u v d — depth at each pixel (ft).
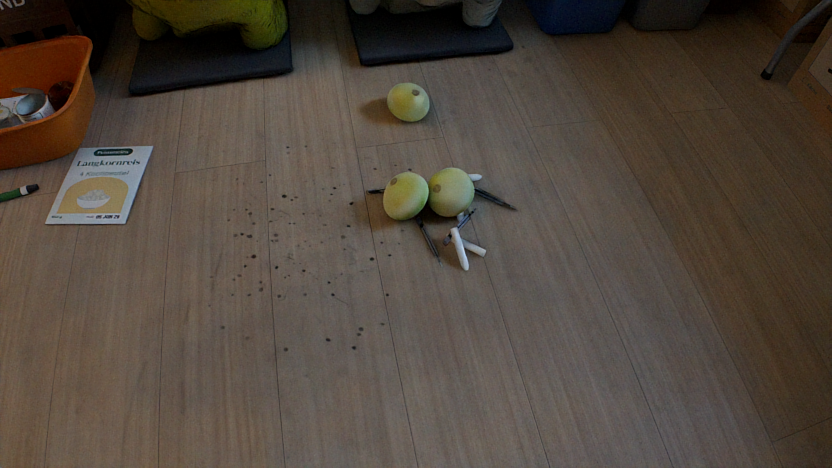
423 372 2.695
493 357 2.758
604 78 4.218
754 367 2.750
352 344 2.770
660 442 2.501
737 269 3.147
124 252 3.037
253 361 2.684
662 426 2.551
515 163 3.595
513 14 4.721
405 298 2.948
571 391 2.658
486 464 2.427
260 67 3.942
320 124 3.745
